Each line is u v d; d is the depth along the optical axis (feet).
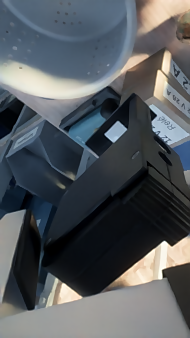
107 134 0.643
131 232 0.297
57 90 1.233
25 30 1.362
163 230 0.276
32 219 0.359
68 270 0.320
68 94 1.220
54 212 4.244
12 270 0.273
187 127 1.282
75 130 1.741
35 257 0.333
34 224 0.363
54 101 1.745
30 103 1.798
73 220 0.327
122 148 0.369
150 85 1.241
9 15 1.328
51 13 1.322
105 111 1.553
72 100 1.710
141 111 0.530
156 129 1.324
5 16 1.309
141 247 0.303
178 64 1.385
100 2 1.242
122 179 0.292
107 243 0.304
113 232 0.299
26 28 1.369
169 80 1.287
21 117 4.100
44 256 0.354
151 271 2.273
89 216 0.310
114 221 0.294
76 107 1.747
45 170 4.041
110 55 1.176
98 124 1.642
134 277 2.138
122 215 0.291
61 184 4.150
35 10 1.325
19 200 4.603
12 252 0.290
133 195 0.265
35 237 0.354
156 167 0.300
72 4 1.272
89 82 1.181
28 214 0.357
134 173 0.278
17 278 0.273
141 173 0.274
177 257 2.536
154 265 2.305
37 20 1.361
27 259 0.302
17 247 0.302
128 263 0.311
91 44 1.345
